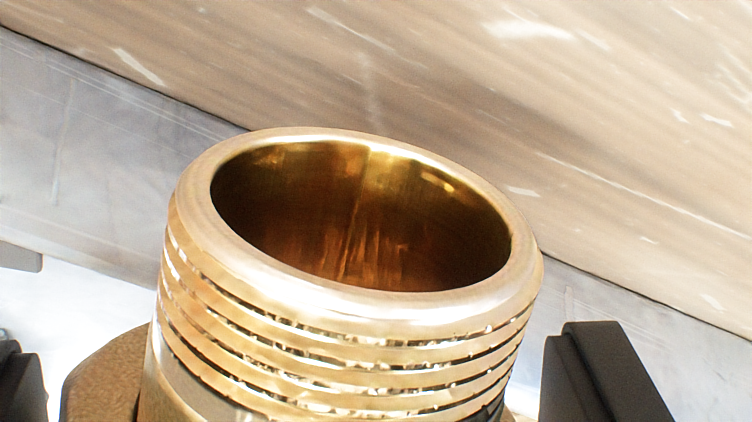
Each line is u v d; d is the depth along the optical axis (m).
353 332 0.076
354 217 0.105
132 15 0.137
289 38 0.139
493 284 0.082
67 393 0.099
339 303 0.076
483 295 0.080
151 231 0.133
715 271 0.179
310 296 0.076
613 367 0.096
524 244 0.089
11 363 0.098
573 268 0.178
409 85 0.145
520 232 0.091
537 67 0.142
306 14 0.135
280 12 0.135
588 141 0.153
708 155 0.155
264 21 0.137
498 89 0.145
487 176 0.161
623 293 0.181
